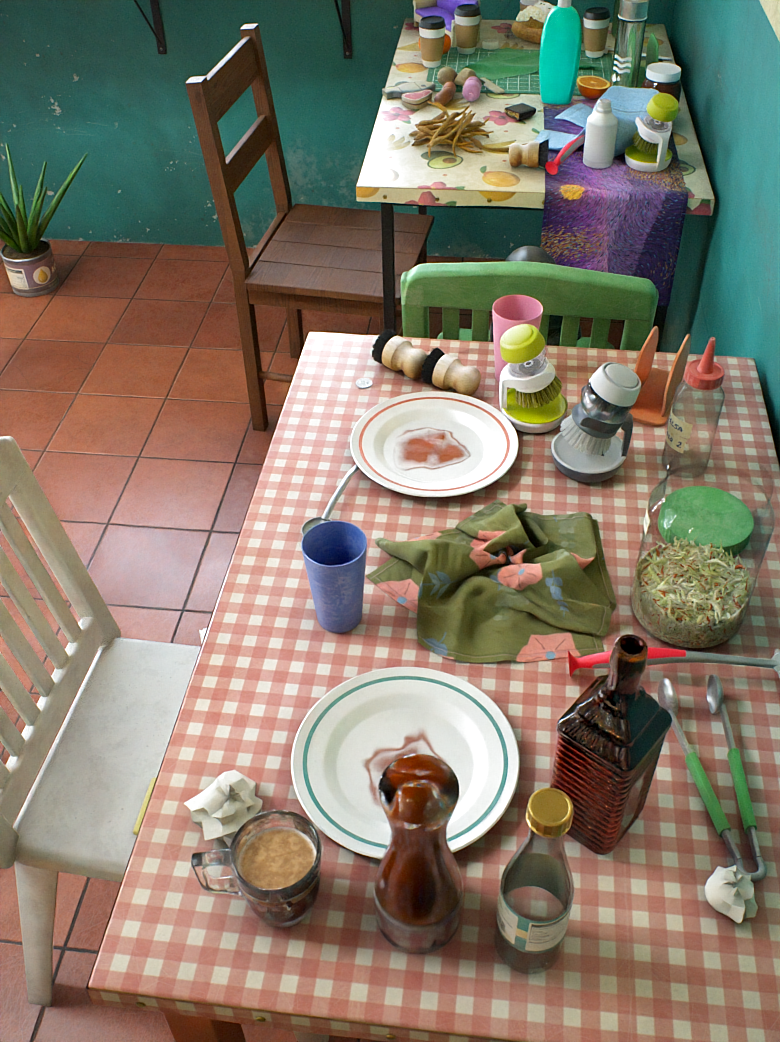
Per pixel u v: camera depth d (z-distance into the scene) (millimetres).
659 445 1427
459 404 1474
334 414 1487
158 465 2581
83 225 3413
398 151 2154
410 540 1291
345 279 2359
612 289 1617
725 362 1573
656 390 1510
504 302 1496
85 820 1368
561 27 2211
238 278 2374
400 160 2121
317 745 1051
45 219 3102
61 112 3154
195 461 2591
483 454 1410
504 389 1430
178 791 1032
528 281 1628
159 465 2581
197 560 2333
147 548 2363
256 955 908
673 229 2027
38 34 2998
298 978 893
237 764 1054
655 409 1476
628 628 1183
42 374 2880
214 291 3199
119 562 2331
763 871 950
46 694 1436
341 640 1175
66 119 3168
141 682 1537
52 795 1396
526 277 1622
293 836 919
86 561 2335
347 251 2455
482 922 928
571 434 1341
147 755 1442
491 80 2443
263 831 922
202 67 3013
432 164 2105
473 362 1580
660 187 2015
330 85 3009
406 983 889
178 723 1093
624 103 2156
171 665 1560
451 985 887
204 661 1154
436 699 1095
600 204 2008
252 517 1328
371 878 961
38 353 2958
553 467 1395
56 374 2879
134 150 3213
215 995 883
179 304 3145
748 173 1769
